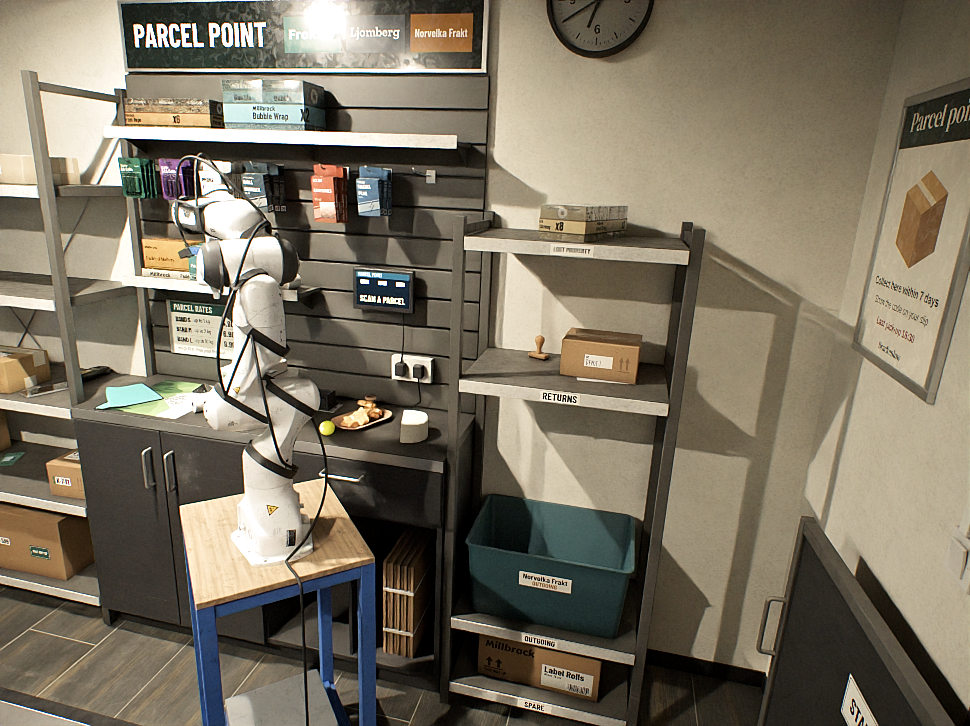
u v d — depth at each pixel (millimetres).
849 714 1180
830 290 1812
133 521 2144
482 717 2019
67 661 2174
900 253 1429
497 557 1896
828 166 1730
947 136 1269
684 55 1743
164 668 2162
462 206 1983
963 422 1123
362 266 2119
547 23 1805
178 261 2180
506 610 1955
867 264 1651
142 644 2266
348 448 1859
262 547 1393
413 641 2084
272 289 1338
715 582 2137
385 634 2096
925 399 1235
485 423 2187
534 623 1947
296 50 1972
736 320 1896
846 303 1776
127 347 2473
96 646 2247
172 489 2035
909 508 1286
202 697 1755
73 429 2656
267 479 1430
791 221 1789
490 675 2063
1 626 2324
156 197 2149
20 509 2411
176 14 2035
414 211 2024
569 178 1903
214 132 1937
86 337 2509
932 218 1295
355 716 2003
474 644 2198
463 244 1641
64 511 2245
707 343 1934
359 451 1853
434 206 2004
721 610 2159
